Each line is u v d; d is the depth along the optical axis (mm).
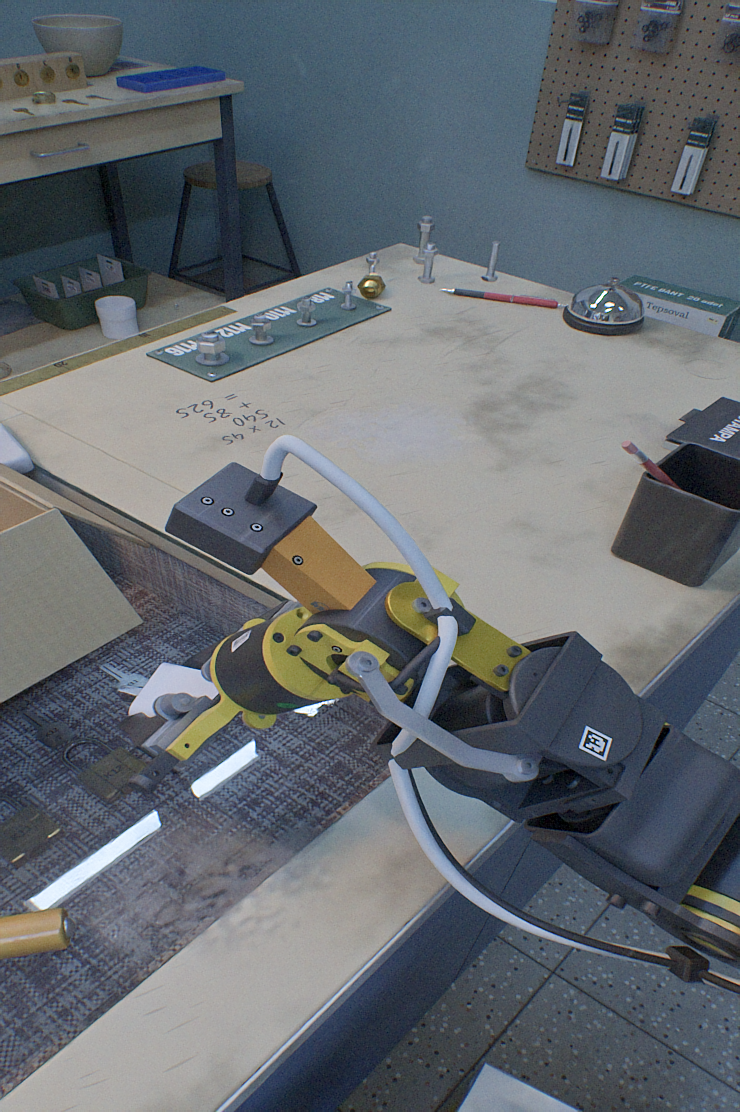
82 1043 396
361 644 362
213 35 2390
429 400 852
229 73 2441
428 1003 1055
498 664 367
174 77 1950
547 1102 746
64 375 862
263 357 899
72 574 504
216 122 2040
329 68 2244
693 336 986
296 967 427
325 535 376
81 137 1824
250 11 2273
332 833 485
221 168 2146
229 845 476
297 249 2719
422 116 2176
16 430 783
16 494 519
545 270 2250
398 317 992
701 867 387
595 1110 1122
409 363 909
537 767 356
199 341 866
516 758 358
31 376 855
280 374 880
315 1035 537
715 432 801
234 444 779
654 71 1775
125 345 912
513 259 2285
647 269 2084
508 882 845
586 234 2119
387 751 400
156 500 712
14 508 535
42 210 2402
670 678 783
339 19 2139
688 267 2021
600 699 375
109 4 2193
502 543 687
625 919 1326
